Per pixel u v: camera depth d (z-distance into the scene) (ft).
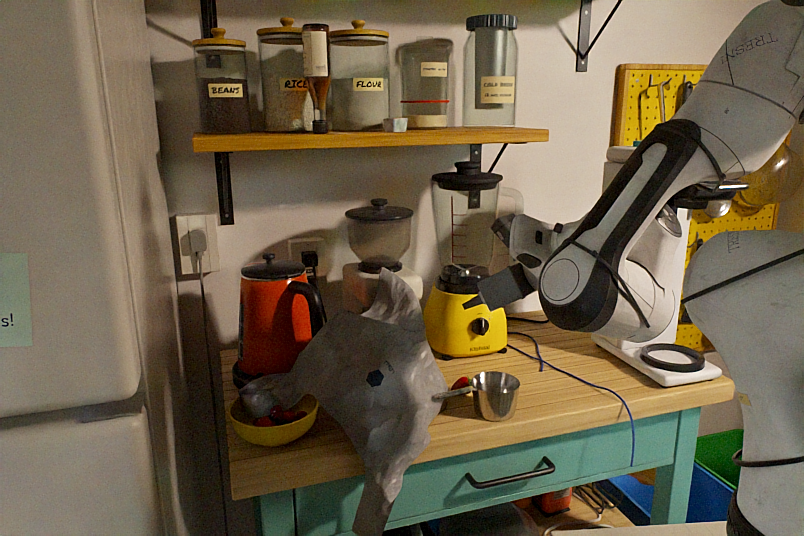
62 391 1.681
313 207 4.225
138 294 1.975
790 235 1.608
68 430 1.728
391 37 4.099
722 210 5.208
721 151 2.042
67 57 1.485
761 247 1.602
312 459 2.895
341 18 3.966
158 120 3.773
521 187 4.707
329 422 3.232
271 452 2.957
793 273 1.509
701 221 5.275
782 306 1.512
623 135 4.783
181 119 3.814
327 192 4.229
